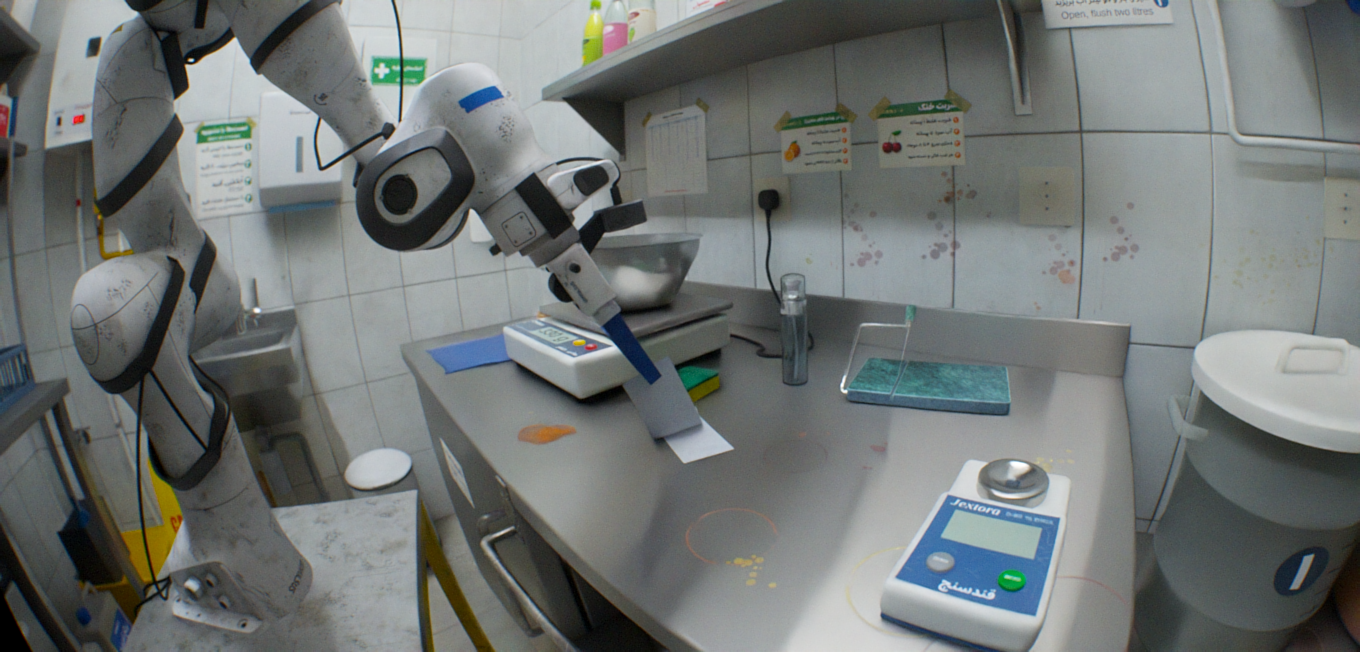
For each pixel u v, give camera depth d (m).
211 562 0.160
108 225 0.406
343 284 1.124
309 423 0.994
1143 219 0.500
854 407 0.561
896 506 0.355
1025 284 0.625
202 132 0.680
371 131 0.363
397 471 1.067
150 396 0.143
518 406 0.572
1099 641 0.164
